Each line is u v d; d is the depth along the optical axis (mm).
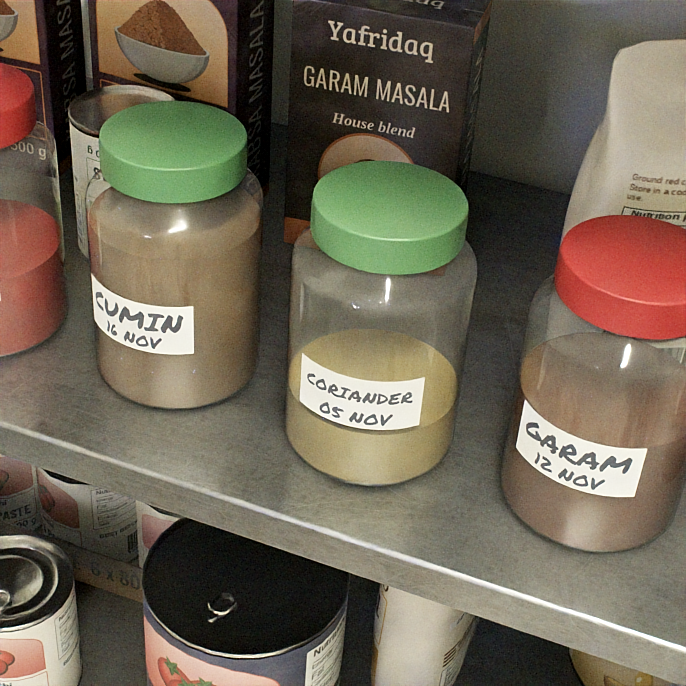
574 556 705
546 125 1025
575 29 972
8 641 981
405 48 828
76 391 792
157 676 954
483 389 819
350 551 711
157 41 901
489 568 694
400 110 854
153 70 916
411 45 826
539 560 701
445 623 924
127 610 1145
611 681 1071
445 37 816
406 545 704
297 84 866
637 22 951
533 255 951
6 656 991
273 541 730
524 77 1009
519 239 968
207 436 766
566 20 971
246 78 900
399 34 824
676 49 695
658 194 713
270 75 935
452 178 872
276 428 776
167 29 892
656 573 699
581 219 750
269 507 721
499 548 707
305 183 909
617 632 668
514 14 984
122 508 1137
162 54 905
